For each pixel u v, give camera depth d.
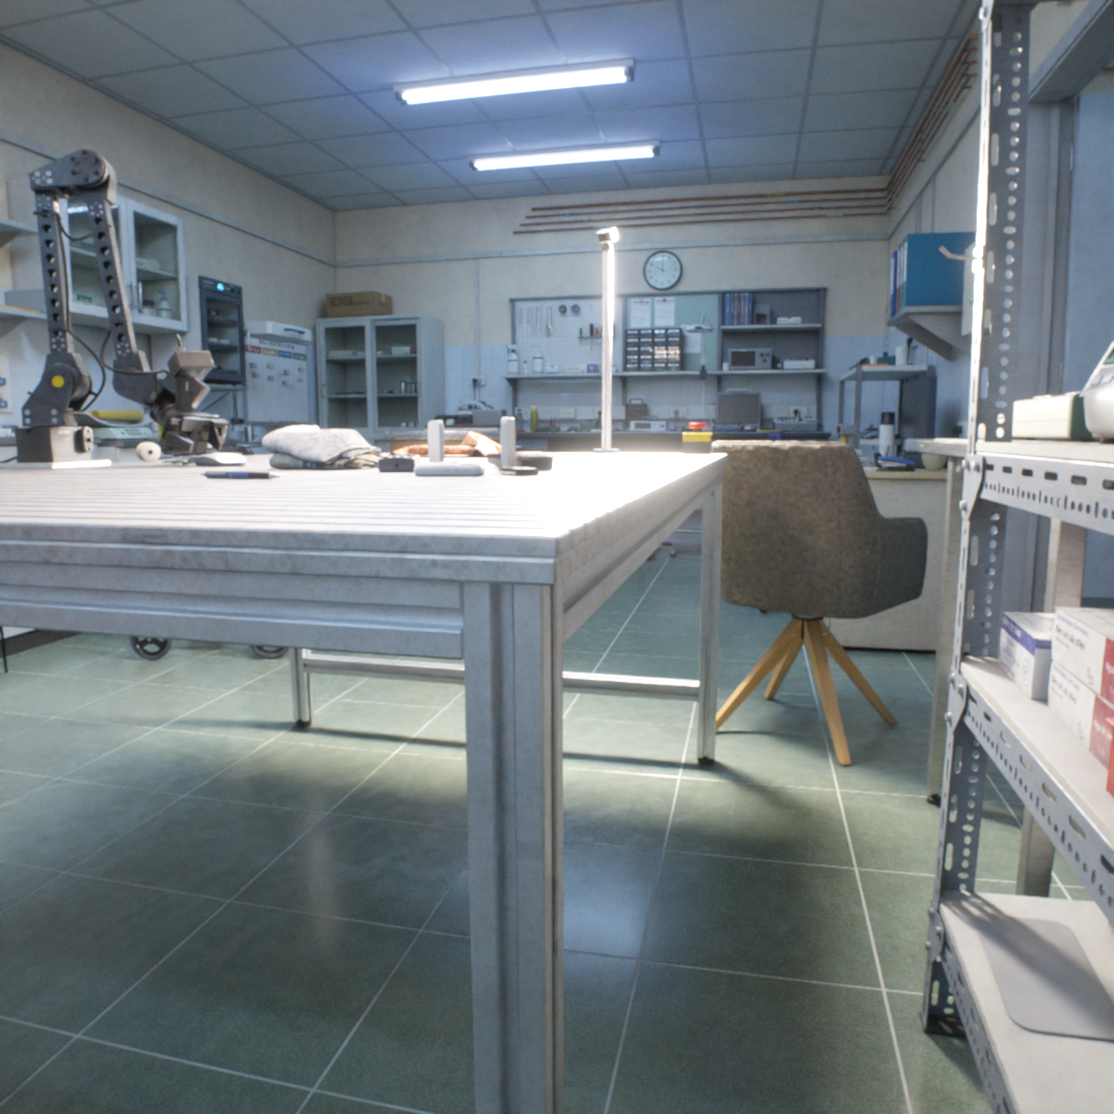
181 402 1.544
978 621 1.155
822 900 1.591
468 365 6.740
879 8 3.484
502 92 4.262
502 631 0.473
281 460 1.312
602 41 3.840
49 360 1.526
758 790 2.098
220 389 4.924
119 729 2.537
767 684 2.990
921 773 2.186
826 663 2.386
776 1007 1.287
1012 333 1.092
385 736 2.492
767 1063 1.167
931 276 3.568
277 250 6.023
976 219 3.553
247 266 5.669
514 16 3.590
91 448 1.591
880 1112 1.071
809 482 2.156
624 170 5.804
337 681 3.050
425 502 0.661
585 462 1.568
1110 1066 0.851
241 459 1.475
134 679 3.066
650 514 0.784
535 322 6.529
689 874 1.696
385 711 2.718
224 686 2.986
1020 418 1.438
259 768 2.246
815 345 6.099
